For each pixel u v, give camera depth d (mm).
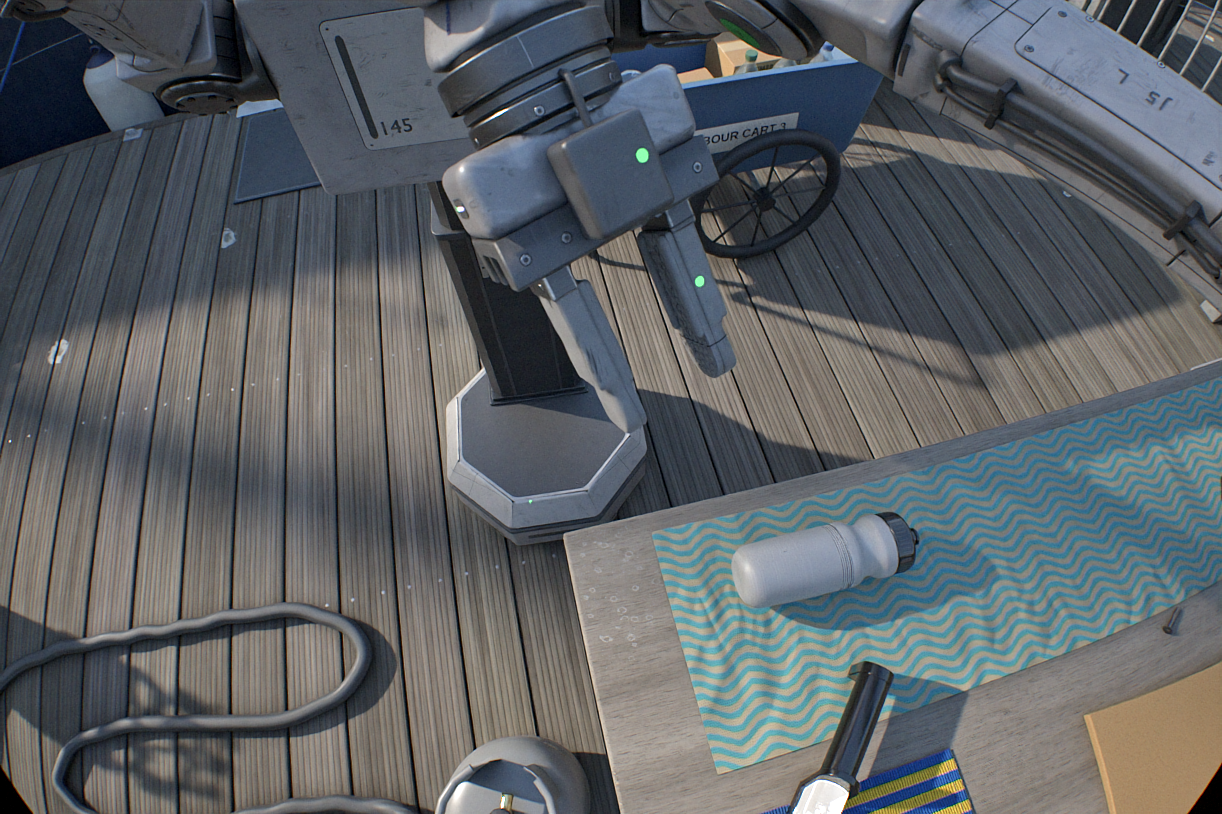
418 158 664
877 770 610
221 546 1596
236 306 2009
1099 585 695
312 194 2271
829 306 1965
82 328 1981
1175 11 2650
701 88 1521
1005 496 757
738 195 2222
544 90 207
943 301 1970
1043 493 757
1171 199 219
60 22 2448
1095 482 762
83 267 2128
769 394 1807
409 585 1545
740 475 1681
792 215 2169
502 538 1603
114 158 2449
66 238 2213
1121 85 230
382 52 552
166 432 1773
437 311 1979
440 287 2029
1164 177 220
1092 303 1963
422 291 2024
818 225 2143
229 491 1676
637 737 634
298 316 1981
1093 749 603
